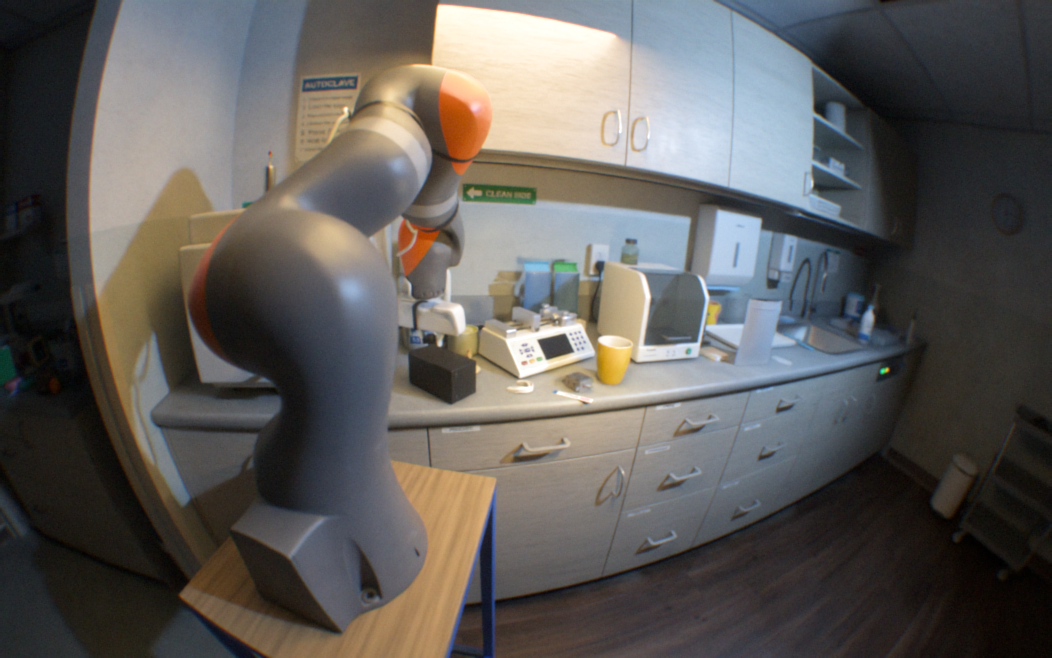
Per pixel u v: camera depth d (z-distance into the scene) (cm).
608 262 120.1
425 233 83.3
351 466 33.2
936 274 146.0
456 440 80.8
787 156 111.6
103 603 48.4
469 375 80.8
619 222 138.3
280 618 30.0
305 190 34.0
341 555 33.3
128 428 47.7
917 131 137.1
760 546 133.8
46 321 72.8
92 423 58.5
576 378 87.9
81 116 26.1
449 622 35.2
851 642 71.4
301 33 86.0
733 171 107.3
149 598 66.2
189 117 63.2
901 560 98.6
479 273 130.5
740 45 93.1
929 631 53.3
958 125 100.8
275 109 93.0
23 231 46.4
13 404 35.5
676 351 107.7
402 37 96.9
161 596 70.7
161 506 54.4
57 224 65.9
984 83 52.4
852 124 130.6
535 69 82.9
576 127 90.7
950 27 42.5
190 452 63.5
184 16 42.7
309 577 28.6
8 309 45.4
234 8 63.8
